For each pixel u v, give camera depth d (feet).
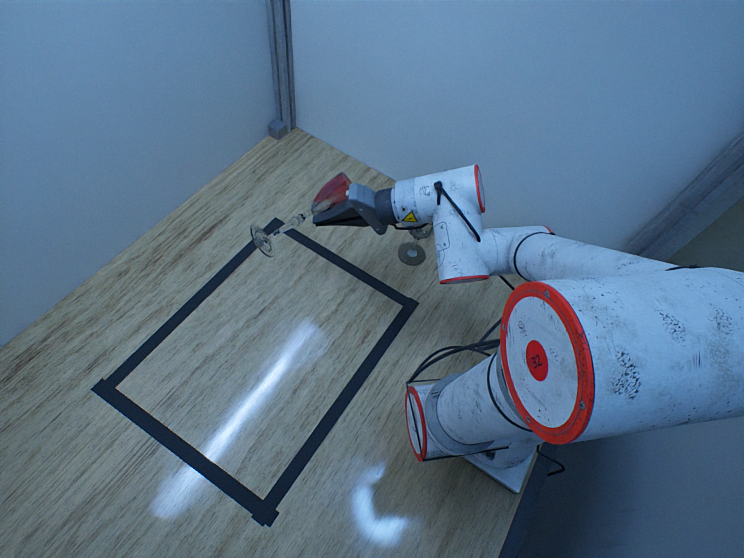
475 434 1.742
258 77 3.571
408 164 3.753
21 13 1.978
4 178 2.282
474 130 3.159
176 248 3.339
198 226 3.469
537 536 3.930
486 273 2.245
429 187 2.292
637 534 2.687
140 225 3.293
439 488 2.660
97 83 2.445
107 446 2.571
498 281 3.526
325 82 3.612
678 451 2.766
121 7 2.343
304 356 3.003
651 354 0.884
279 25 3.286
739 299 0.970
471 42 2.725
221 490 2.519
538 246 2.026
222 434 2.679
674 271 1.080
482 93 2.924
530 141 2.979
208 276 3.244
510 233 2.284
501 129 3.035
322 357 3.014
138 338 2.934
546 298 0.982
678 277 1.029
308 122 4.072
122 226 3.146
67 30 2.176
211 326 3.039
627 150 2.670
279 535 2.436
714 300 0.961
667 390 0.894
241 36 3.183
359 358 3.042
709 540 2.163
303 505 2.527
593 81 2.502
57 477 2.459
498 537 2.557
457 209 2.193
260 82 3.624
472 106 3.032
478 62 2.790
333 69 3.470
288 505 2.519
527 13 2.441
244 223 3.537
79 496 2.424
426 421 2.089
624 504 2.984
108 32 2.353
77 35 2.227
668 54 2.223
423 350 3.130
